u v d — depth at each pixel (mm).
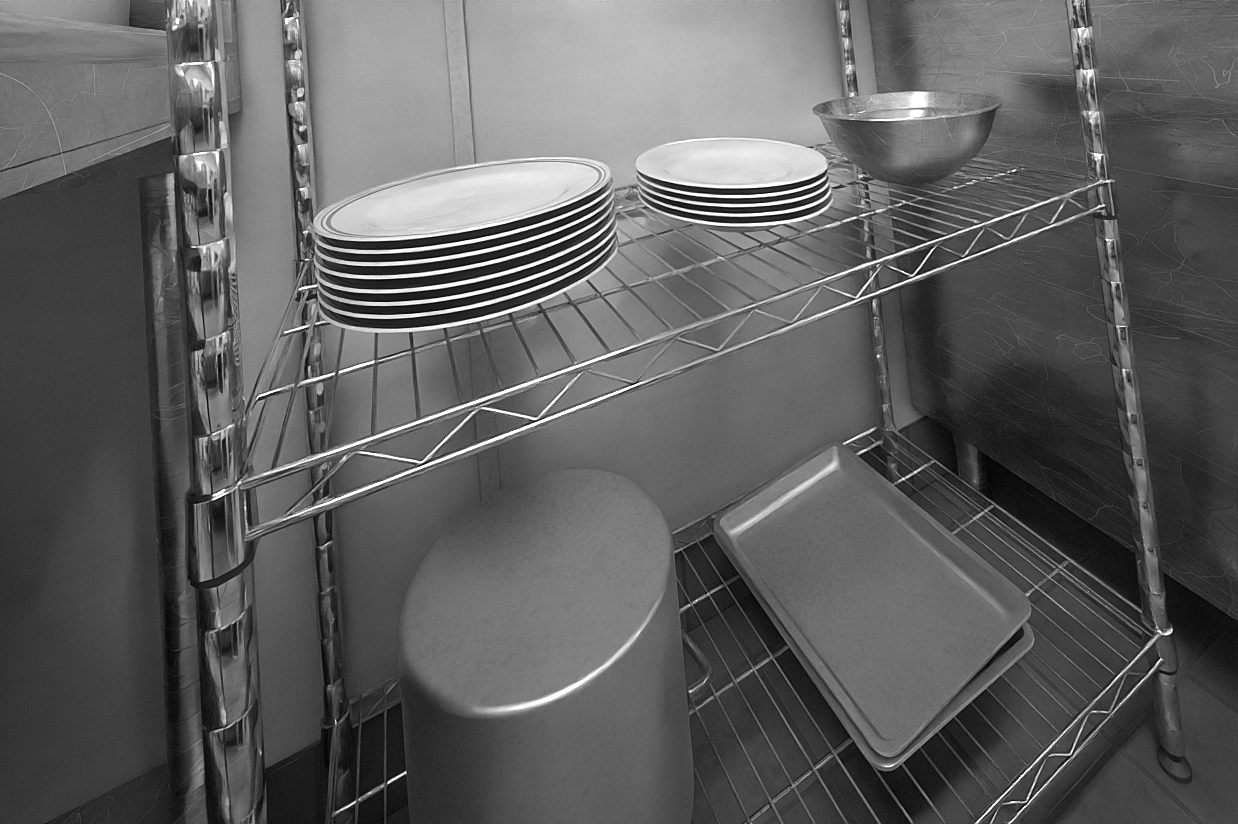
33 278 612
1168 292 730
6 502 590
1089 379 821
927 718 585
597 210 521
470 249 461
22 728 582
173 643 559
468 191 628
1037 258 877
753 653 847
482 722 463
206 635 314
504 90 837
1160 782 669
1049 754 580
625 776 489
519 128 842
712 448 931
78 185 559
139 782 565
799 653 667
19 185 273
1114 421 795
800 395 1011
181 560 565
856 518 839
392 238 437
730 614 906
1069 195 669
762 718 767
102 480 622
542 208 489
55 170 303
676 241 934
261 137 708
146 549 633
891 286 544
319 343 689
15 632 586
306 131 702
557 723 468
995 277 941
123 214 647
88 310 629
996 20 912
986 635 668
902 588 734
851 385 1060
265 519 679
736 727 760
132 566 627
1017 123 892
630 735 495
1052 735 721
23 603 590
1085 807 655
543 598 553
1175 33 707
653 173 686
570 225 488
